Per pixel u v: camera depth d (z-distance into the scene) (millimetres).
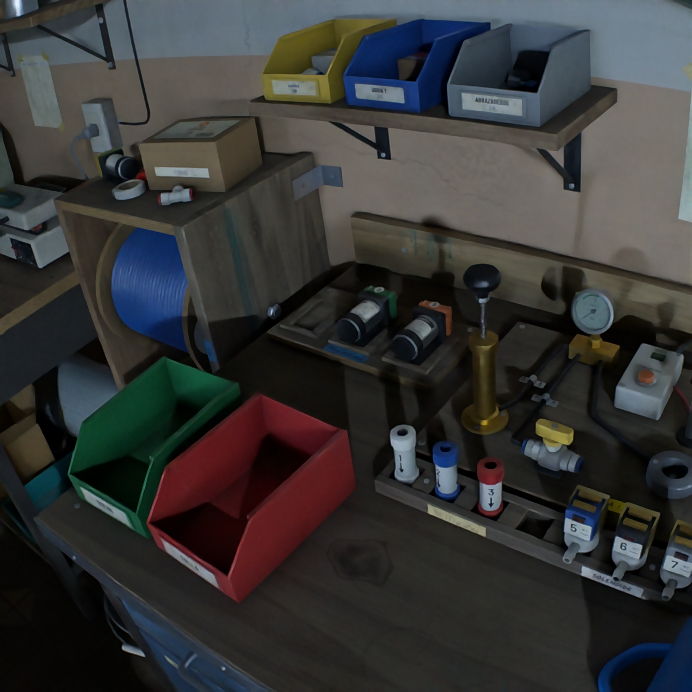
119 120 1406
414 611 637
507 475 743
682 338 895
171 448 741
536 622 609
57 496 1663
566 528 632
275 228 1107
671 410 790
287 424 786
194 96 1239
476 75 762
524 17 815
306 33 903
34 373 1307
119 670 1466
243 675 597
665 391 772
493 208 1006
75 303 1348
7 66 1568
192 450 725
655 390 774
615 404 803
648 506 681
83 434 784
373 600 652
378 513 742
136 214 1014
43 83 1505
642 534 585
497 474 666
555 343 922
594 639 584
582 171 890
